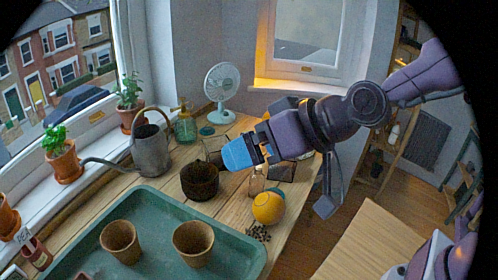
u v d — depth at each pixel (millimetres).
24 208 483
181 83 825
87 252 464
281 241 511
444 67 113
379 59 913
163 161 657
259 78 1165
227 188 635
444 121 1404
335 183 1576
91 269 437
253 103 1151
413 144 1707
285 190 630
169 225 538
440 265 248
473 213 291
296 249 1396
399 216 1546
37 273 408
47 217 486
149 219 550
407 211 1579
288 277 1256
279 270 1293
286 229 535
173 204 533
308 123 234
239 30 877
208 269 457
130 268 448
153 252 483
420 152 1730
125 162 690
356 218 579
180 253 399
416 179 1892
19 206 487
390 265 459
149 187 573
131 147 606
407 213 1563
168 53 719
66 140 560
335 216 1581
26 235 389
